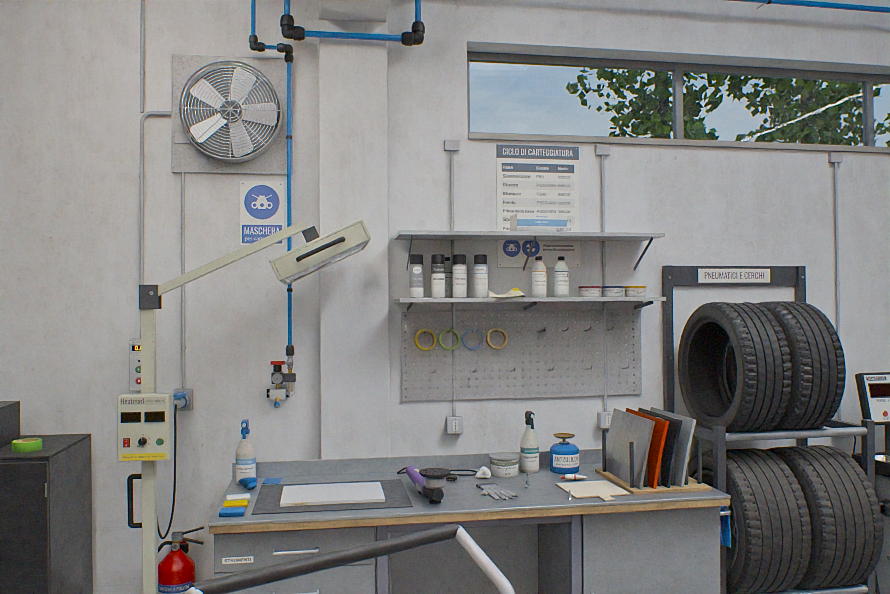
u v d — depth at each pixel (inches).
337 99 133.21
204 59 131.10
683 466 117.44
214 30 132.21
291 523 103.53
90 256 128.29
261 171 132.42
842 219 151.82
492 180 140.01
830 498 123.71
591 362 141.96
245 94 128.56
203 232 131.42
